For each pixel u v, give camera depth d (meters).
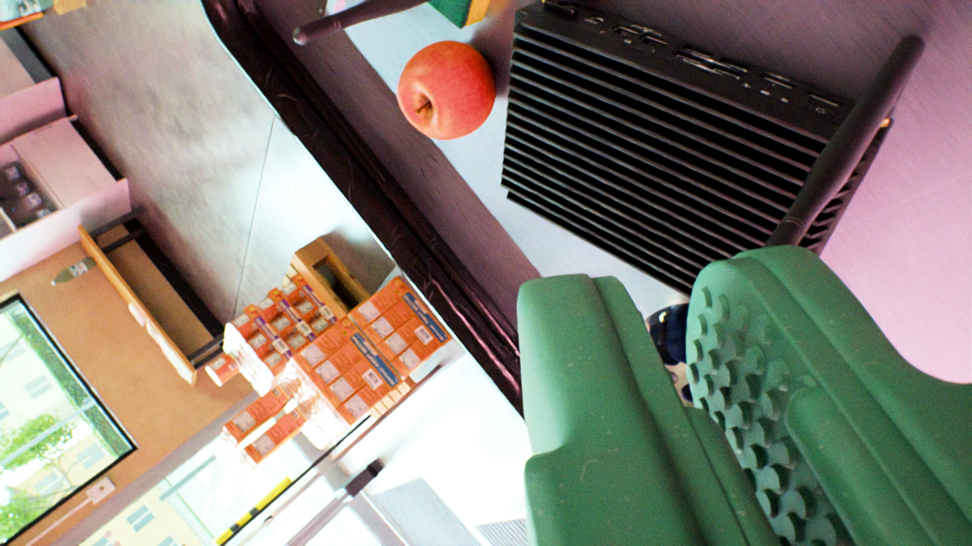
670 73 0.284
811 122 0.259
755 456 0.063
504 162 0.387
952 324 0.299
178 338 4.473
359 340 1.980
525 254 0.494
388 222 0.558
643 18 0.324
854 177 0.259
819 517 0.053
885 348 0.052
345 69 0.540
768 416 0.059
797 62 0.285
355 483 3.777
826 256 0.327
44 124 4.337
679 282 0.351
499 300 0.575
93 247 4.068
